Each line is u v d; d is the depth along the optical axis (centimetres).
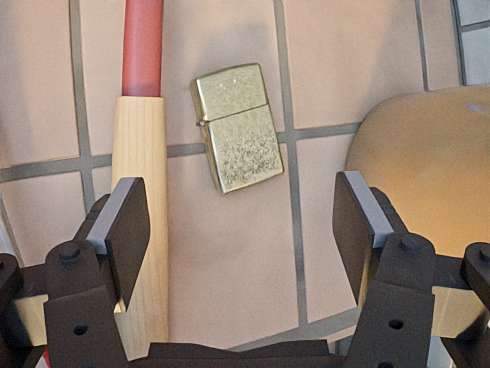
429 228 17.3
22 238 17.8
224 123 19.7
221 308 22.0
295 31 22.2
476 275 7.6
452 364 31.3
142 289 17.6
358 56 23.9
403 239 8.5
